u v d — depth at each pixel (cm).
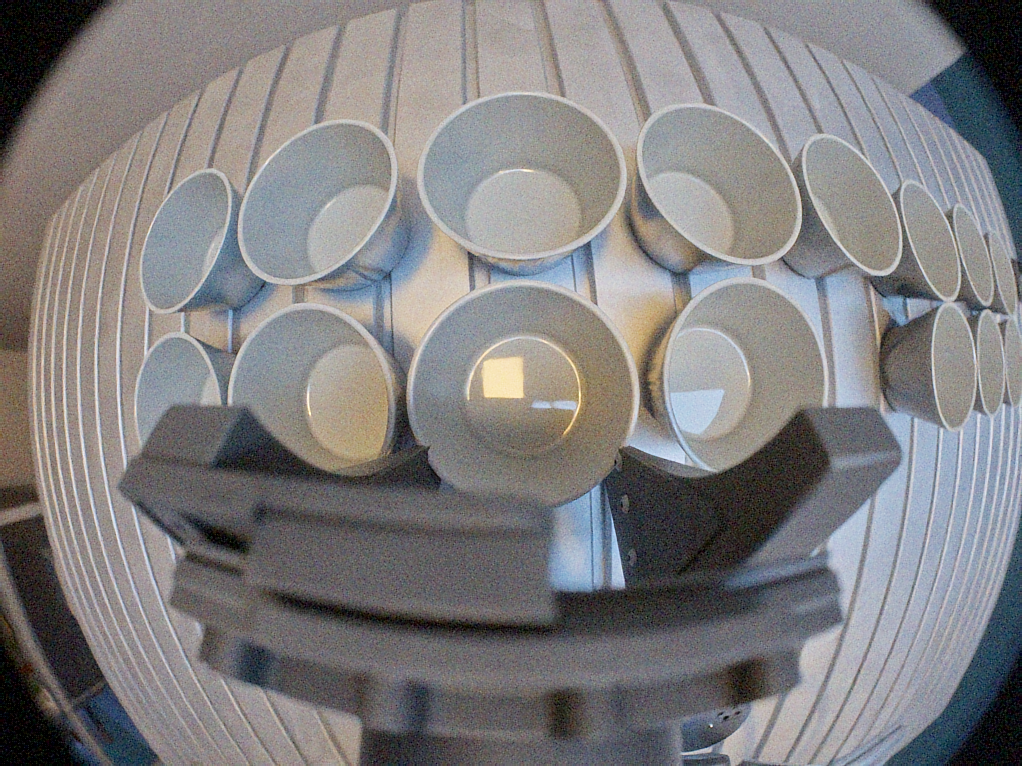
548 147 16.0
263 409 15.5
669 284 18.5
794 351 14.3
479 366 18.2
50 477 20.9
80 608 21.4
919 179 17.6
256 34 24.4
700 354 17.8
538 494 14.0
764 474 5.1
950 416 13.7
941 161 16.8
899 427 18.1
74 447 20.4
